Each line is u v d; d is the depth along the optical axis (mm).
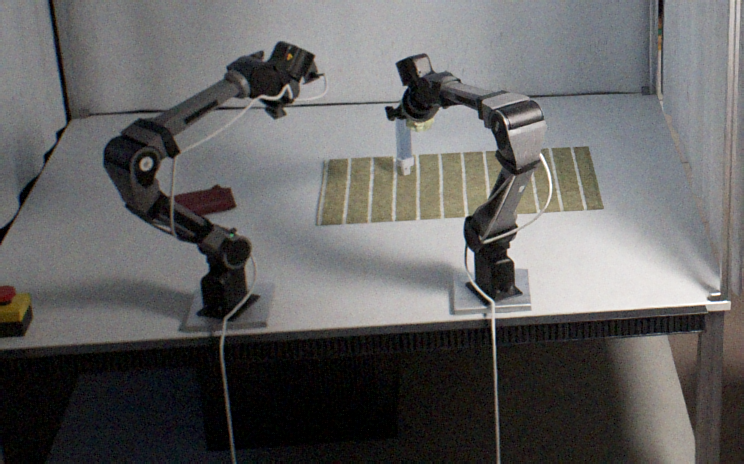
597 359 3731
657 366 3708
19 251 3052
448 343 2838
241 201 3284
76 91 3661
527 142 2697
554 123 3721
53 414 3861
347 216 3222
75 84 3654
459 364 3694
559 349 3769
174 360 2752
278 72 2773
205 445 3363
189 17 3659
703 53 3229
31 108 3350
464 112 3771
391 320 2841
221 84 2709
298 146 3557
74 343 2740
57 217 3193
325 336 2788
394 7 3730
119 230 3146
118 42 3656
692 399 3997
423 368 3674
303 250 3086
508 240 2896
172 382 3591
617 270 3041
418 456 3346
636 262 3074
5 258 3024
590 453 3372
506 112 2676
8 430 3793
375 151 3542
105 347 2735
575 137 3646
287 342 2777
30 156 3346
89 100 3694
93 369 2732
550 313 2881
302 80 2912
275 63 2769
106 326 2796
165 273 2984
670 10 3687
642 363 3719
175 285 2941
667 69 3752
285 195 3316
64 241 3096
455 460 3335
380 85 3804
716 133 3070
